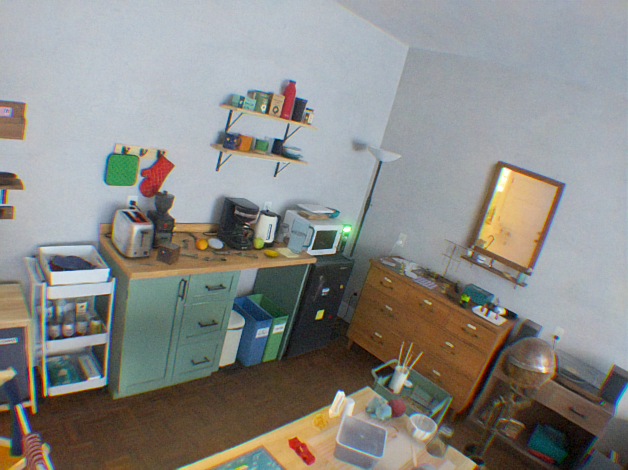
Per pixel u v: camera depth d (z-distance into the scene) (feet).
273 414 8.324
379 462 4.529
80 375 7.285
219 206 9.300
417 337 10.043
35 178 6.294
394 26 9.887
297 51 9.077
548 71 8.777
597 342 8.190
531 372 5.815
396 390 6.272
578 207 8.598
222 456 4.067
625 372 7.309
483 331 8.841
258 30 8.177
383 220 12.525
